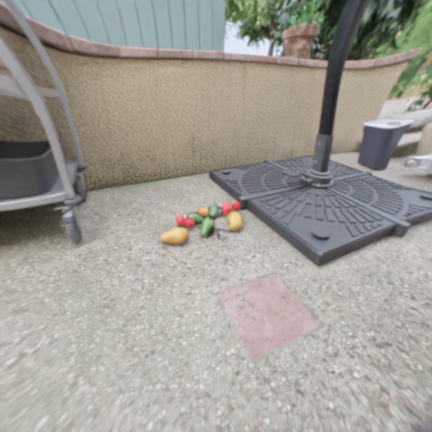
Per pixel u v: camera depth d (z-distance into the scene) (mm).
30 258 822
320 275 746
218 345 543
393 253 835
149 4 1555
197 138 1511
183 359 512
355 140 2184
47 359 513
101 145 1288
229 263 800
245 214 1112
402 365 506
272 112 1656
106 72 1131
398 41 8198
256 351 527
